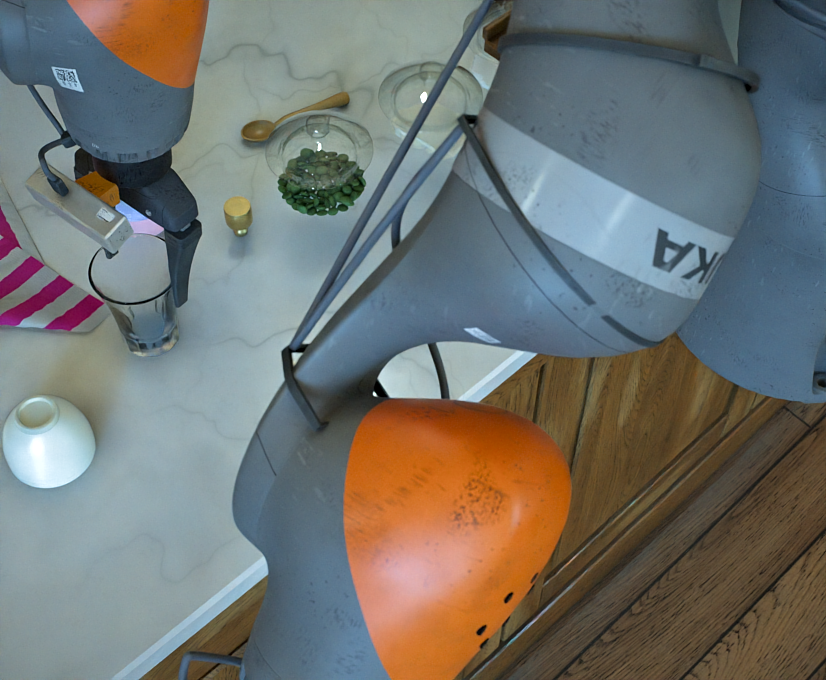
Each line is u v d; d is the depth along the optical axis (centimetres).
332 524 62.8
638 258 57.4
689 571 209.8
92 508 111.6
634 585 208.3
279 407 66.5
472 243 59.1
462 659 65.9
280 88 141.4
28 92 140.8
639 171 56.2
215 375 119.7
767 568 210.2
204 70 143.0
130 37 87.8
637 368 157.0
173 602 106.7
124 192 105.8
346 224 130.3
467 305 60.4
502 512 61.3
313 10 148.8
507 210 58.1
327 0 149.8
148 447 115.2
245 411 117.4
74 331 122.0
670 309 59.8
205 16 91.8
